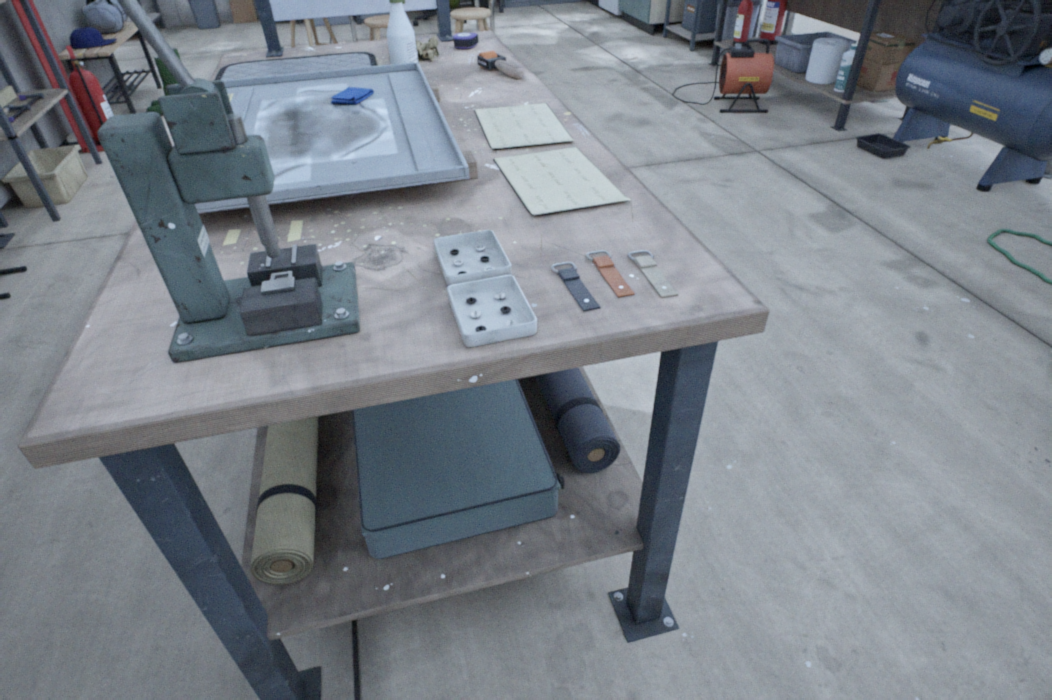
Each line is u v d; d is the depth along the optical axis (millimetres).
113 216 3057
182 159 683
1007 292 2325
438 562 1186
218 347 769
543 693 1260
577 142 1320
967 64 3012
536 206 1077
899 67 3369
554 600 1417
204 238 770
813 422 1830
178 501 823
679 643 1332
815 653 1307
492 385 1443
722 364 2048
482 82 1692
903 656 1297
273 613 1114
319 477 1358
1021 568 1446
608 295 861
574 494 1302
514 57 1893
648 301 846
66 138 3973
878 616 1366
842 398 1906
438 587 1145
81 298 2478
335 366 756
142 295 895
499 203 1099
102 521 1625
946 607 1378
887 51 3579
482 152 1290
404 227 1038
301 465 1261
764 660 1299
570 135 1346
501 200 1108
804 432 1800
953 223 2756
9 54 3342
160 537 854
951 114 3100
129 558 1536
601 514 1261
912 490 1628
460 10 4598
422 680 1287
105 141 650
